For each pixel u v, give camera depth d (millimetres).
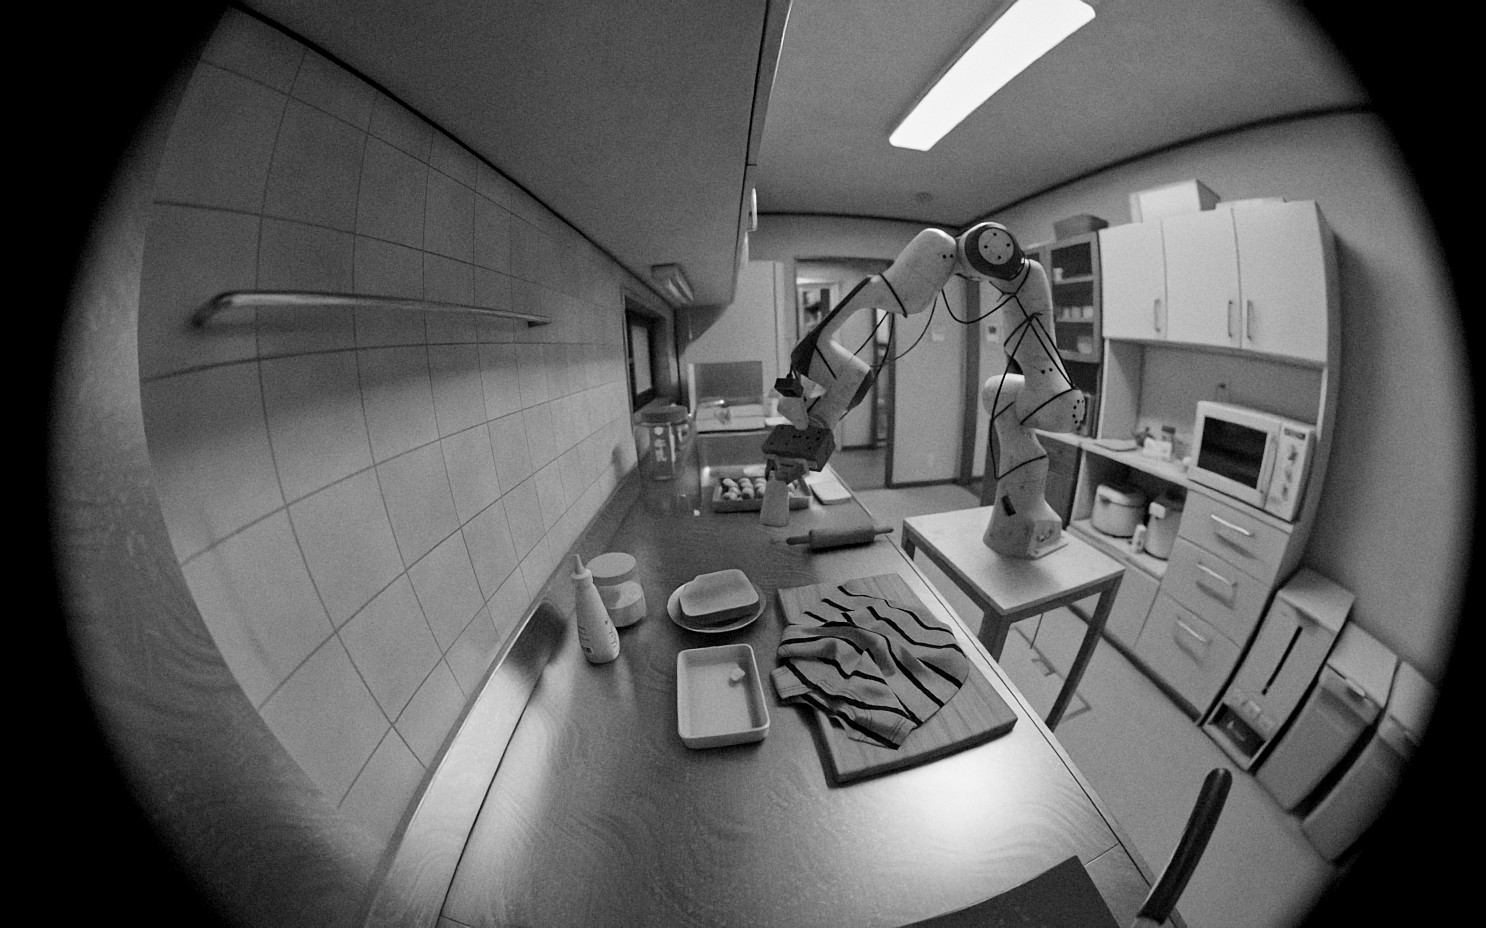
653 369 2021
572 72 241
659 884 224
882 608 564
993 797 280
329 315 187
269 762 81
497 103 253
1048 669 1338
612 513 929
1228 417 795
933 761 340
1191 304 931
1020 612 631
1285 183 409
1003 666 1415
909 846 250
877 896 207
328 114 116
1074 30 542
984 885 192
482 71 197
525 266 522
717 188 596
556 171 443
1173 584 1037
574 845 250
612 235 796
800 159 1922
